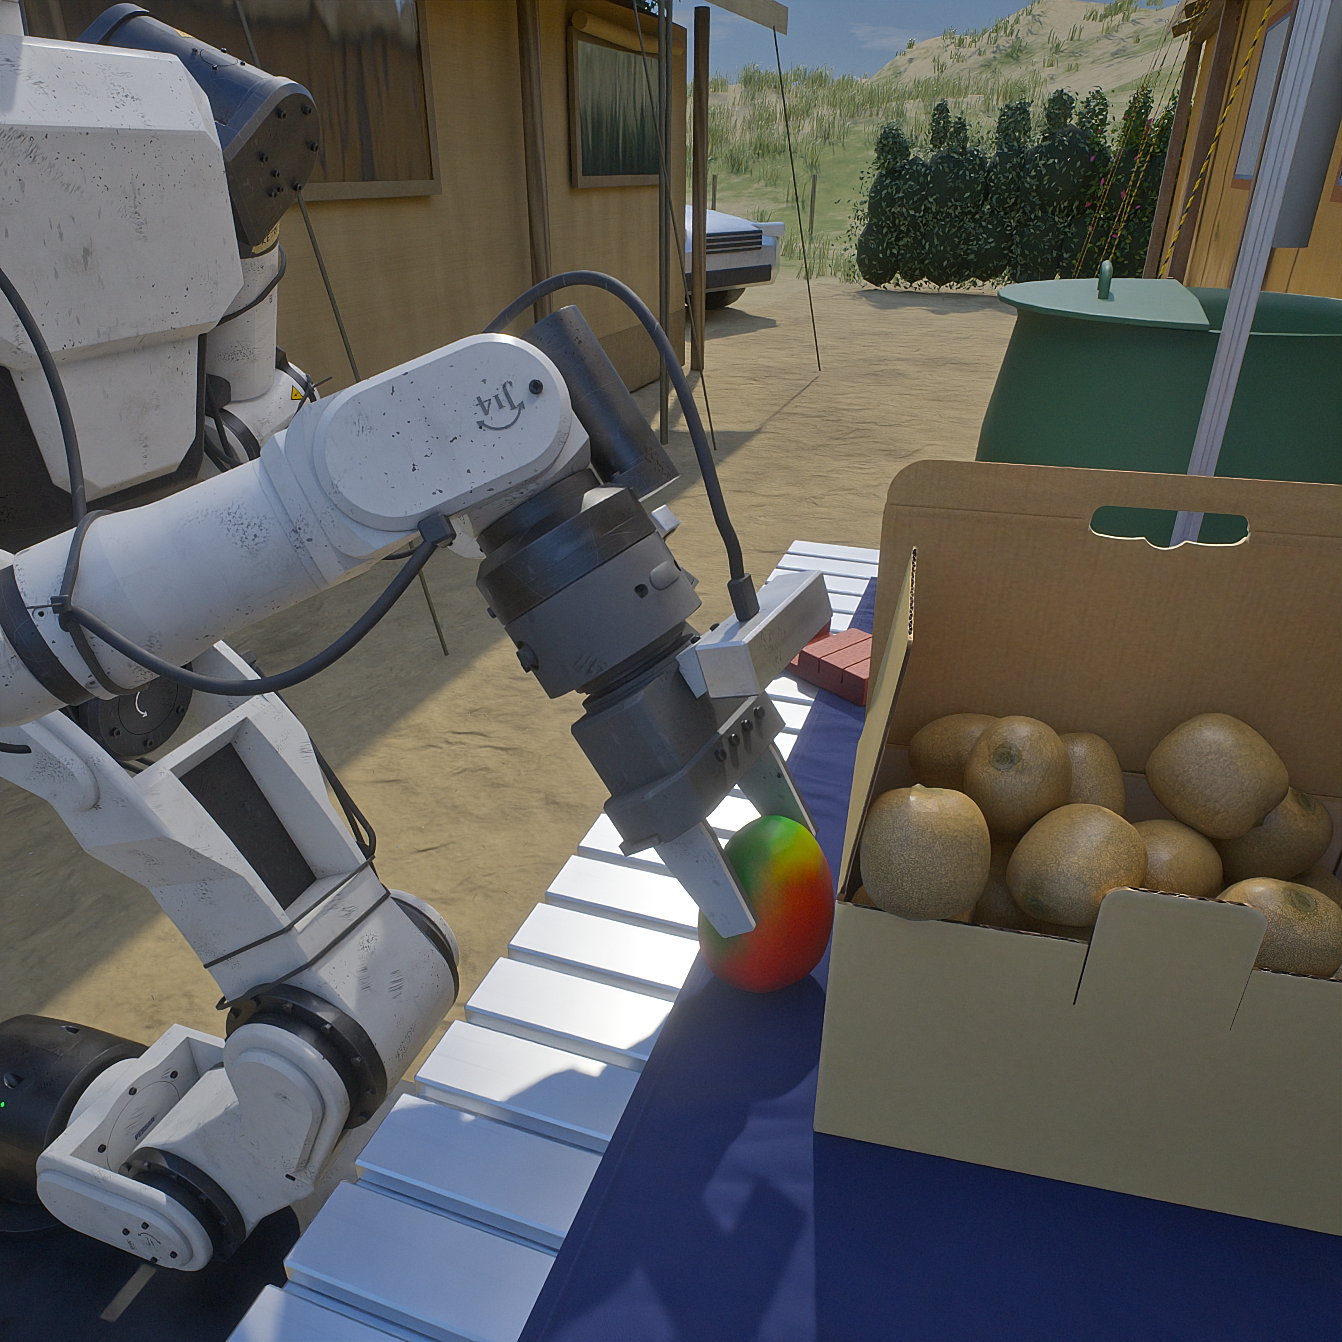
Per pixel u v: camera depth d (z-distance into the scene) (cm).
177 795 71.6
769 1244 39.5
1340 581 39.7
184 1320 99.2
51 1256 105.0
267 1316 37.0
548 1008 50.7
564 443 42.8
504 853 194.8
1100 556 41.5
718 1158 43.0
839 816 65.5
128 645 38.4
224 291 67.4
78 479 50.8
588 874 60.3
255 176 74.4
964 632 44.7
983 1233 39.9
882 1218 40.5
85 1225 98.5
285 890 81.9
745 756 47.9
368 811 207.3
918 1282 38.1
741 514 382.6
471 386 41.4
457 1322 36.9
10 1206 107.9
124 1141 103.8
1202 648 42.6
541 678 46.8
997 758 39.1
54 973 165.4
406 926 83.7
